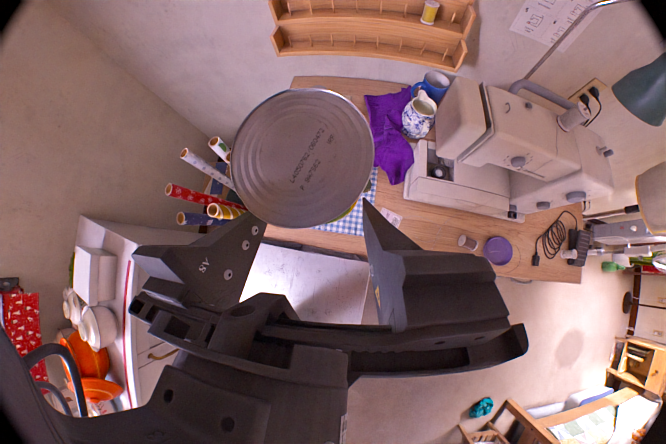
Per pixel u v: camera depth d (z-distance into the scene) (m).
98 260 0.323
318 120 0.084
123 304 0.361
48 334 0.285
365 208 0.102
